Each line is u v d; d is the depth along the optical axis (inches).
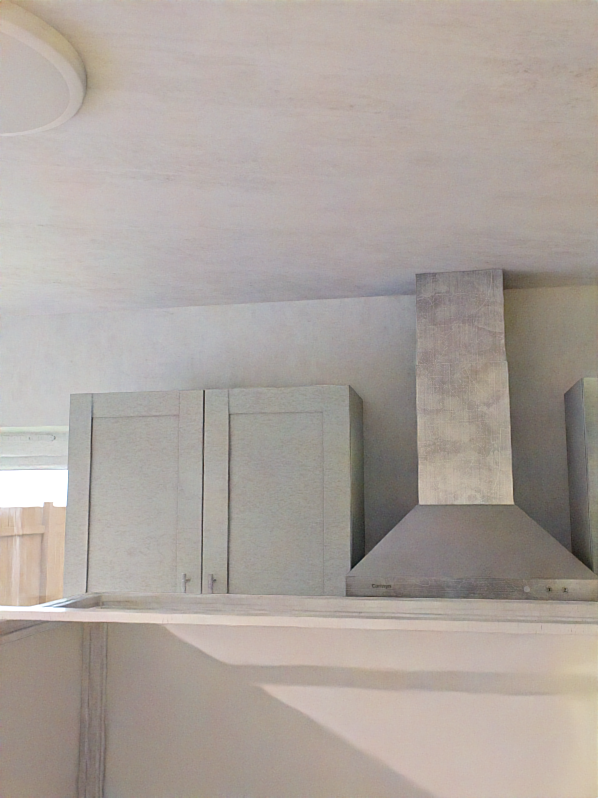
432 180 61.82
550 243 77.01
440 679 61.01
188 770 63.79
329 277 88.46
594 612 58.11
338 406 82.30
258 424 84.08
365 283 90.93
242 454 83.99
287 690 63.12
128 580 84.65
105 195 64.65
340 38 42.84
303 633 63.47
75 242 76.30
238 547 82.75
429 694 61.02
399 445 93.79
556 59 44.94
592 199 65.81
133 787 64.47
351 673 62.35
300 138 54.61
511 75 46.61
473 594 71.75
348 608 61.86
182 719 64.43
